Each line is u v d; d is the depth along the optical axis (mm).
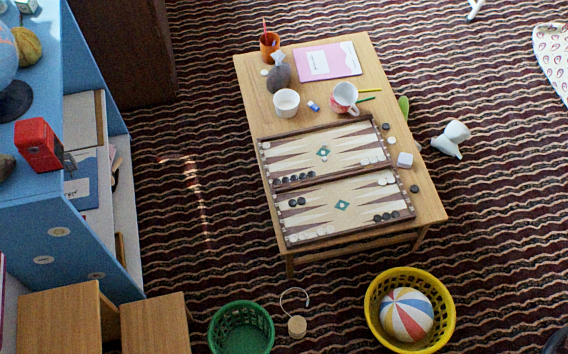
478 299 1709
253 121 1738
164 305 1486
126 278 1541
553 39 2133
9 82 1119
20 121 1048
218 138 2074
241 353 1639
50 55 1302
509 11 2391
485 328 1661
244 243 1837
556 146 2006
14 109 1197
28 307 1269
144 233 1869
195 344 1663
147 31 1842
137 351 1422
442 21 2371
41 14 1380
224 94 2189
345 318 1691
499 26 2344
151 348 1425
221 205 1918
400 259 1789
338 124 1698
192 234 1861
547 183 1924
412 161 1638
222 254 1818
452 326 1519
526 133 2041
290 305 1718
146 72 2012
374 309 1698
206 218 1892
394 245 1816
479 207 1881
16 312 1349
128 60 1939
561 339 1580
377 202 1558
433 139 2002
